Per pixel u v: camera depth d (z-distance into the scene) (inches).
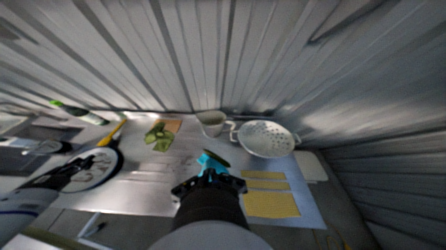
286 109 22.54
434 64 12.14
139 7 9.07
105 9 9.29
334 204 39.06
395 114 22.03
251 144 18.66
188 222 2.64
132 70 14.64
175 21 9.82
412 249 26.75
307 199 13.89
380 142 34.11
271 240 33.22
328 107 21.04
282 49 10.92
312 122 27.36
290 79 15.21
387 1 7.91
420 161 27.42
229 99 20.39
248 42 11.10
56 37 11.59
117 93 19.46
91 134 21.14
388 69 13.01
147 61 13.80
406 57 10.98
